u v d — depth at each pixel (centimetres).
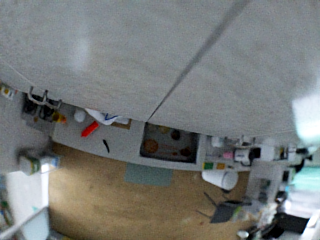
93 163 159.2
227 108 19.0
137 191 163.8
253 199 170.0
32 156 89.4
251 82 10.6
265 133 30.2
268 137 35.2
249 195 185.5
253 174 200.4
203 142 110.2
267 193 162.3
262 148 94.3
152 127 122.1
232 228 175.6
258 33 5.2
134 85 17.5
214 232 166.9
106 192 153.0
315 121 11.4
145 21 6.9
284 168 130.2
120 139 95.1
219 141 103.8
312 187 111.1
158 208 163.1
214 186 191.1
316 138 21.2
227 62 9.1
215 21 5.7
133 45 9.5
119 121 90.4
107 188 155.0
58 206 123.1
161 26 7.2
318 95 6.0
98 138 91.2
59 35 7.8
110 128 95.2
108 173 161.0
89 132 86.6
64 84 20.9
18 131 75.3
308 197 107.4
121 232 138.1
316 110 8.6
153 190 169.2
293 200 163.9
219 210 135.2
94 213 138.2
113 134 94.7
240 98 14.6
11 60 10.2
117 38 8.8
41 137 121.7
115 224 140.7
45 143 132.0
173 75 13.3
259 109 16.0
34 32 6.4
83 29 7.6
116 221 142.7
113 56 11.3
